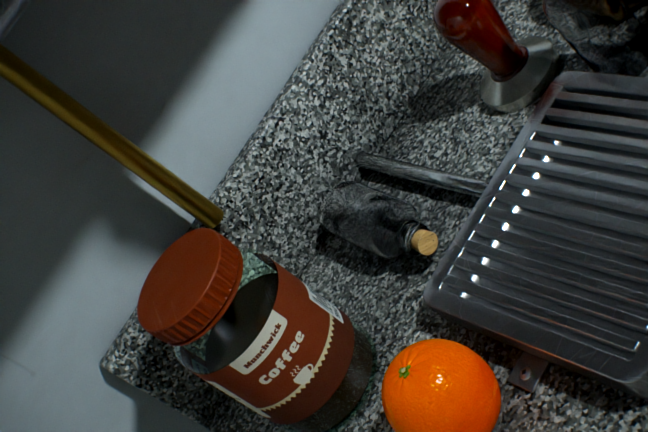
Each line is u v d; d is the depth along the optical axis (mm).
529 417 567
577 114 634
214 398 756
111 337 723
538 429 559
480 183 672
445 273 636
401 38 787
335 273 751
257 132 743
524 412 572
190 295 594
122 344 710
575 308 559
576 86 650
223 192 730
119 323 724
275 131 743
